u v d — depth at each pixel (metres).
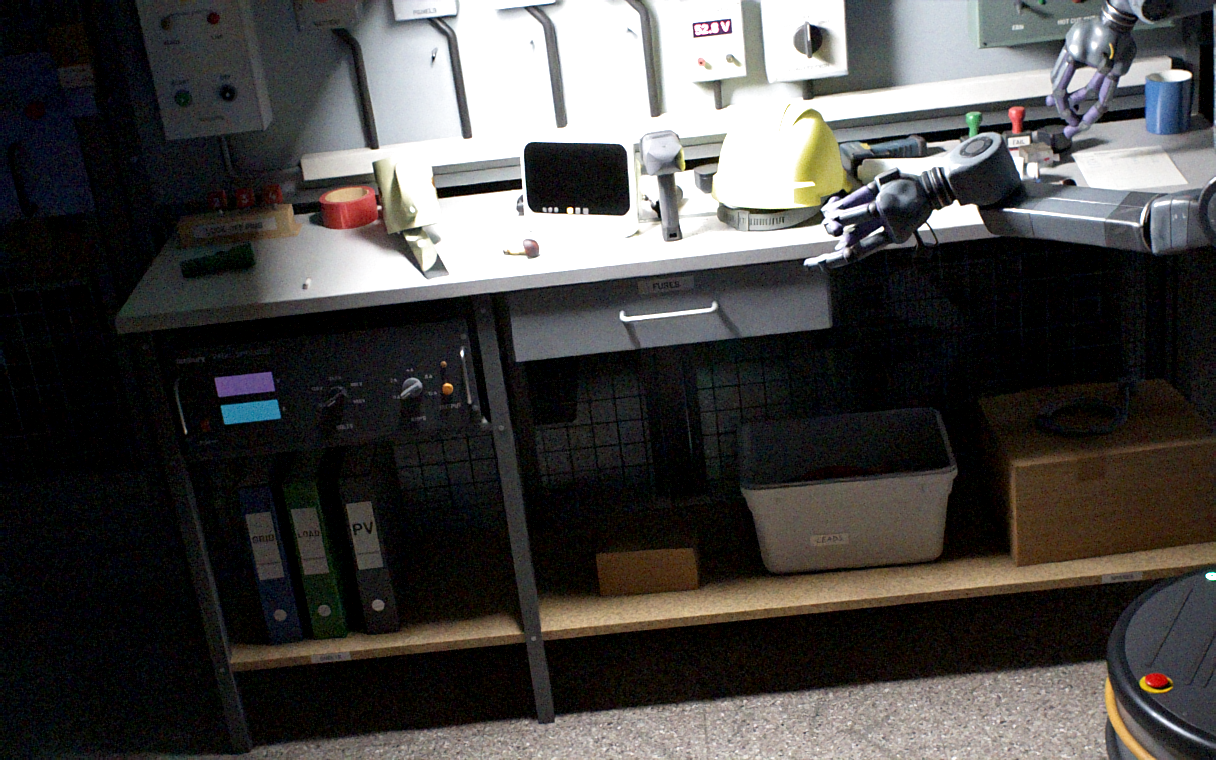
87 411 4.800
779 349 4.649
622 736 3.154
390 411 2.962
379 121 3.215
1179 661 2.710
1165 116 3.093
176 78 3.096
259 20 3.141
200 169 3.251
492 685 3.353
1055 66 2.960
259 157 3.242
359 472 3.080
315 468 3.116
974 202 2.506
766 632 3.410
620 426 4.332
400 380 2.939
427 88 3.191
